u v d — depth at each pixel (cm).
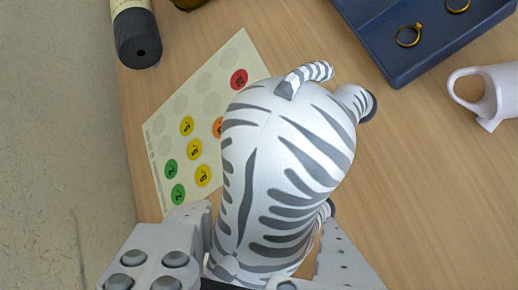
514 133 17.9
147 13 41.5
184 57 39.9
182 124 36.9
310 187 8.9
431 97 21.8
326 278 7.6
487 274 17.1
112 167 45.8
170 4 45.2
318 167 8.6
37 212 32.4
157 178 37.6
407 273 20.2
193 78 37.7
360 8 26.4
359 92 11.9
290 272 11.6
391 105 23.5
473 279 17.5
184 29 41.4
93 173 42.2
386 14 23.9
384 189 22.5
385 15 23.9
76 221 36.2
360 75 25.5
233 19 36.1
